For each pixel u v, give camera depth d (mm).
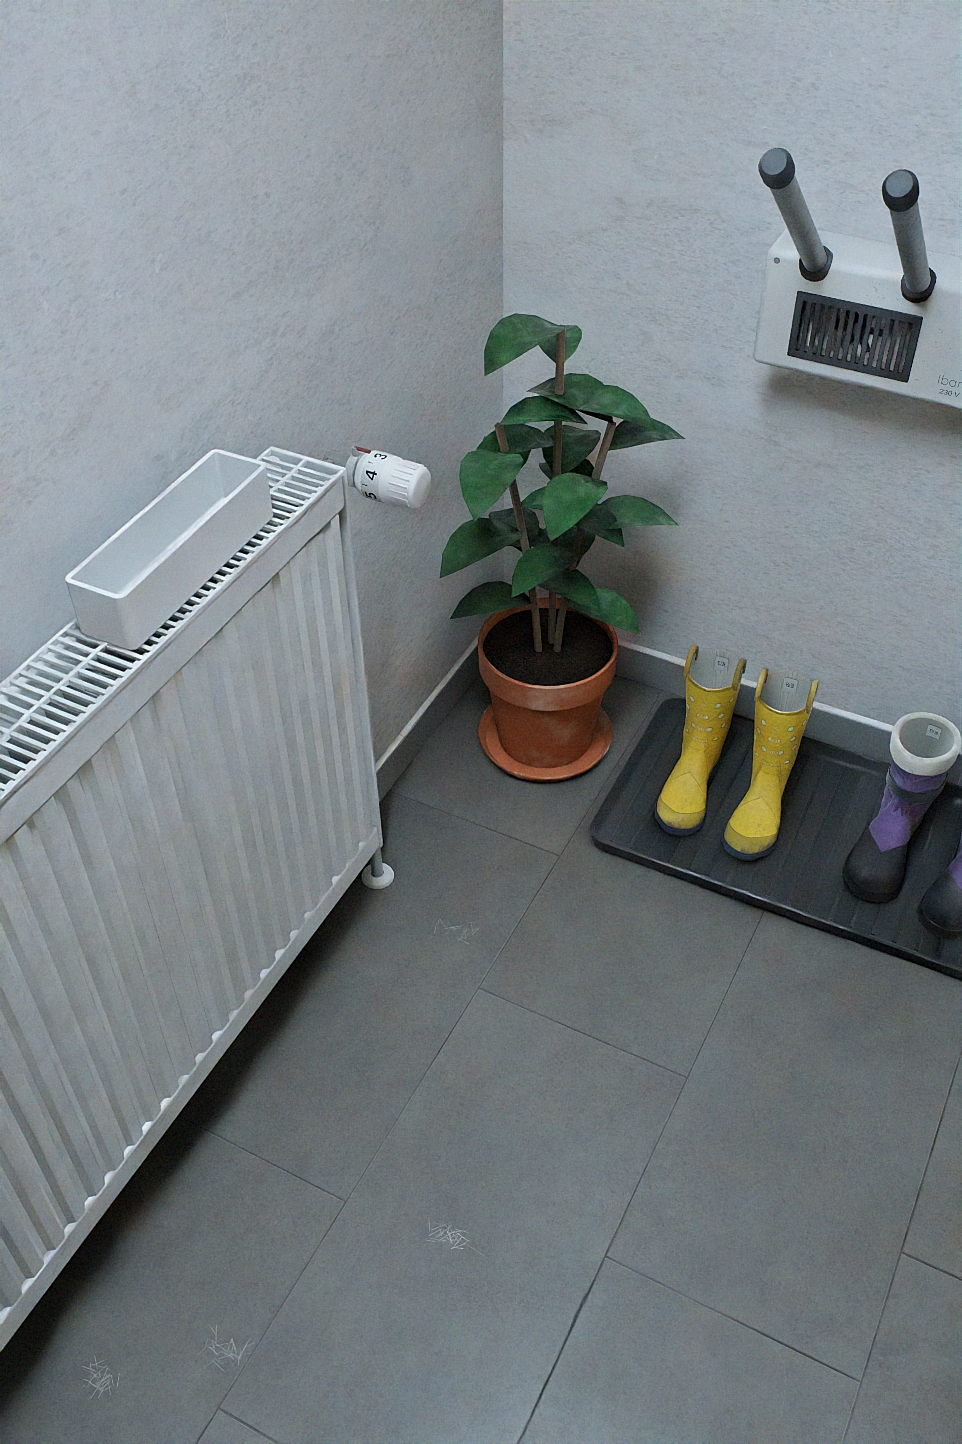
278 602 1357
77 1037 1282
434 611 2024
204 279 1279
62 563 1226
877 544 1857
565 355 1700
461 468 1673
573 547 1857
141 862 1285
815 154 1562
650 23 1556
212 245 1274
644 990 1795
